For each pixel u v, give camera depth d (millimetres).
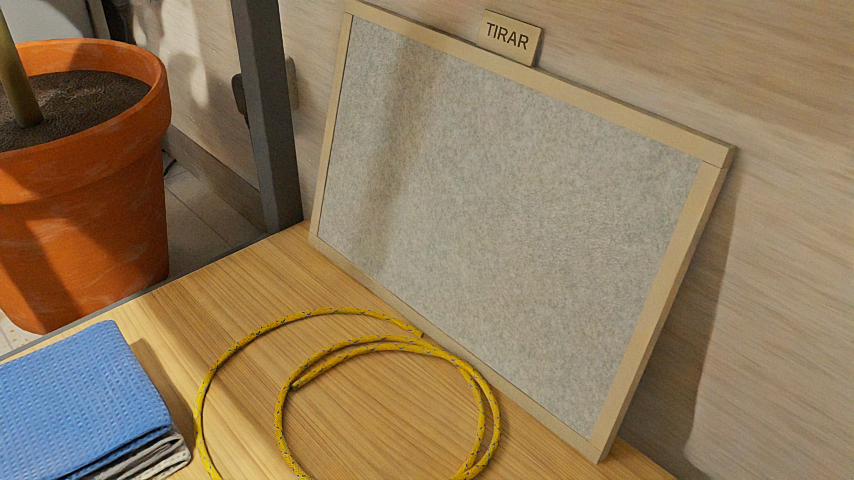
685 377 562
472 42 581
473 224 600
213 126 1090
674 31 447
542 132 533
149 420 516
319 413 591
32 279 828
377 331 673
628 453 561
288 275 739
